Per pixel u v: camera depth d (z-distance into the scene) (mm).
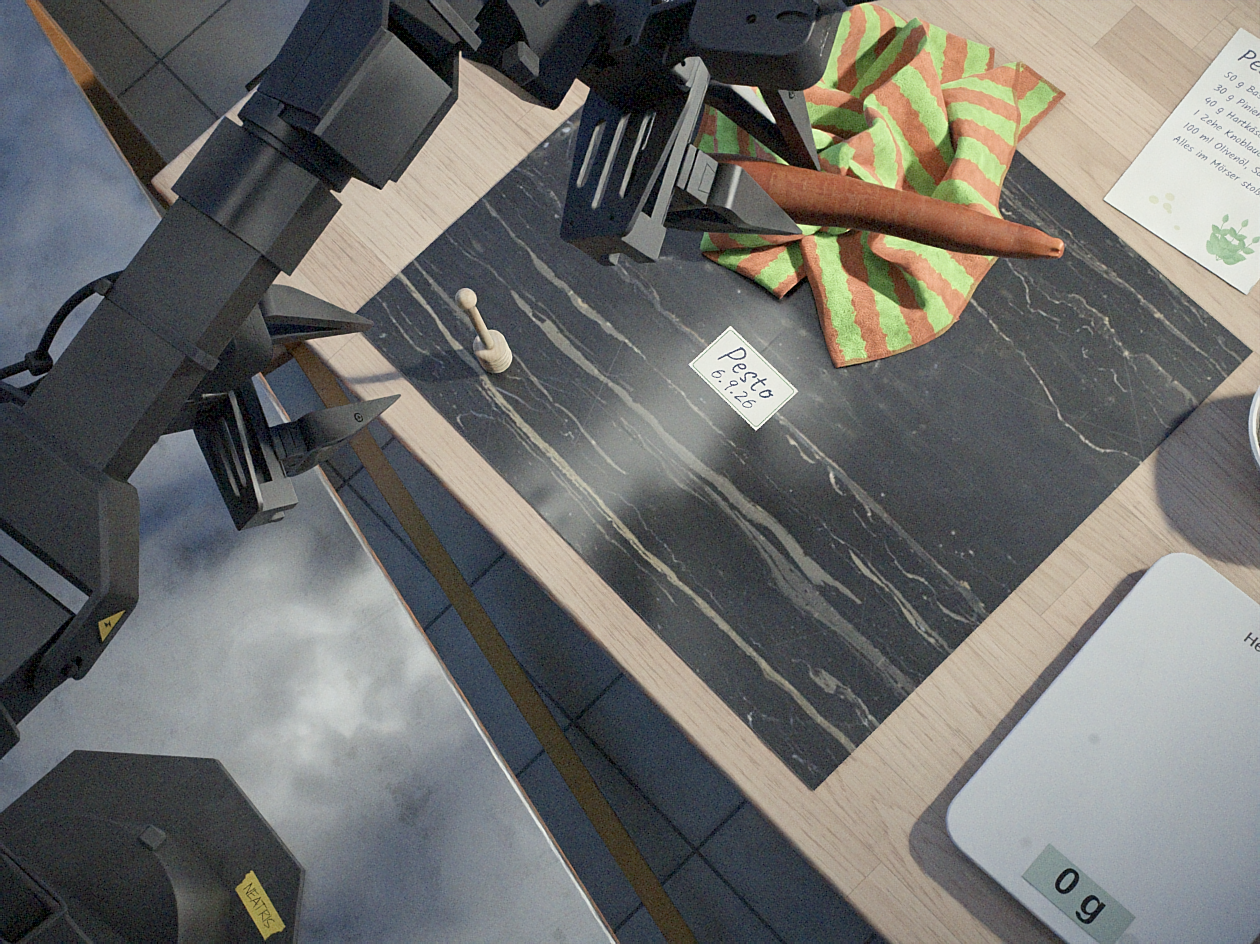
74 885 884
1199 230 1027
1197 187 1034
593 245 675
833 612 988
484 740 967
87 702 994
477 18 663
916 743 966
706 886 1834
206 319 595
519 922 940
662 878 1840
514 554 1016
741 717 978
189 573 1008
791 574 996
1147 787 931
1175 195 1034
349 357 1056
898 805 958
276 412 1029
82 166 1084
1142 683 945
